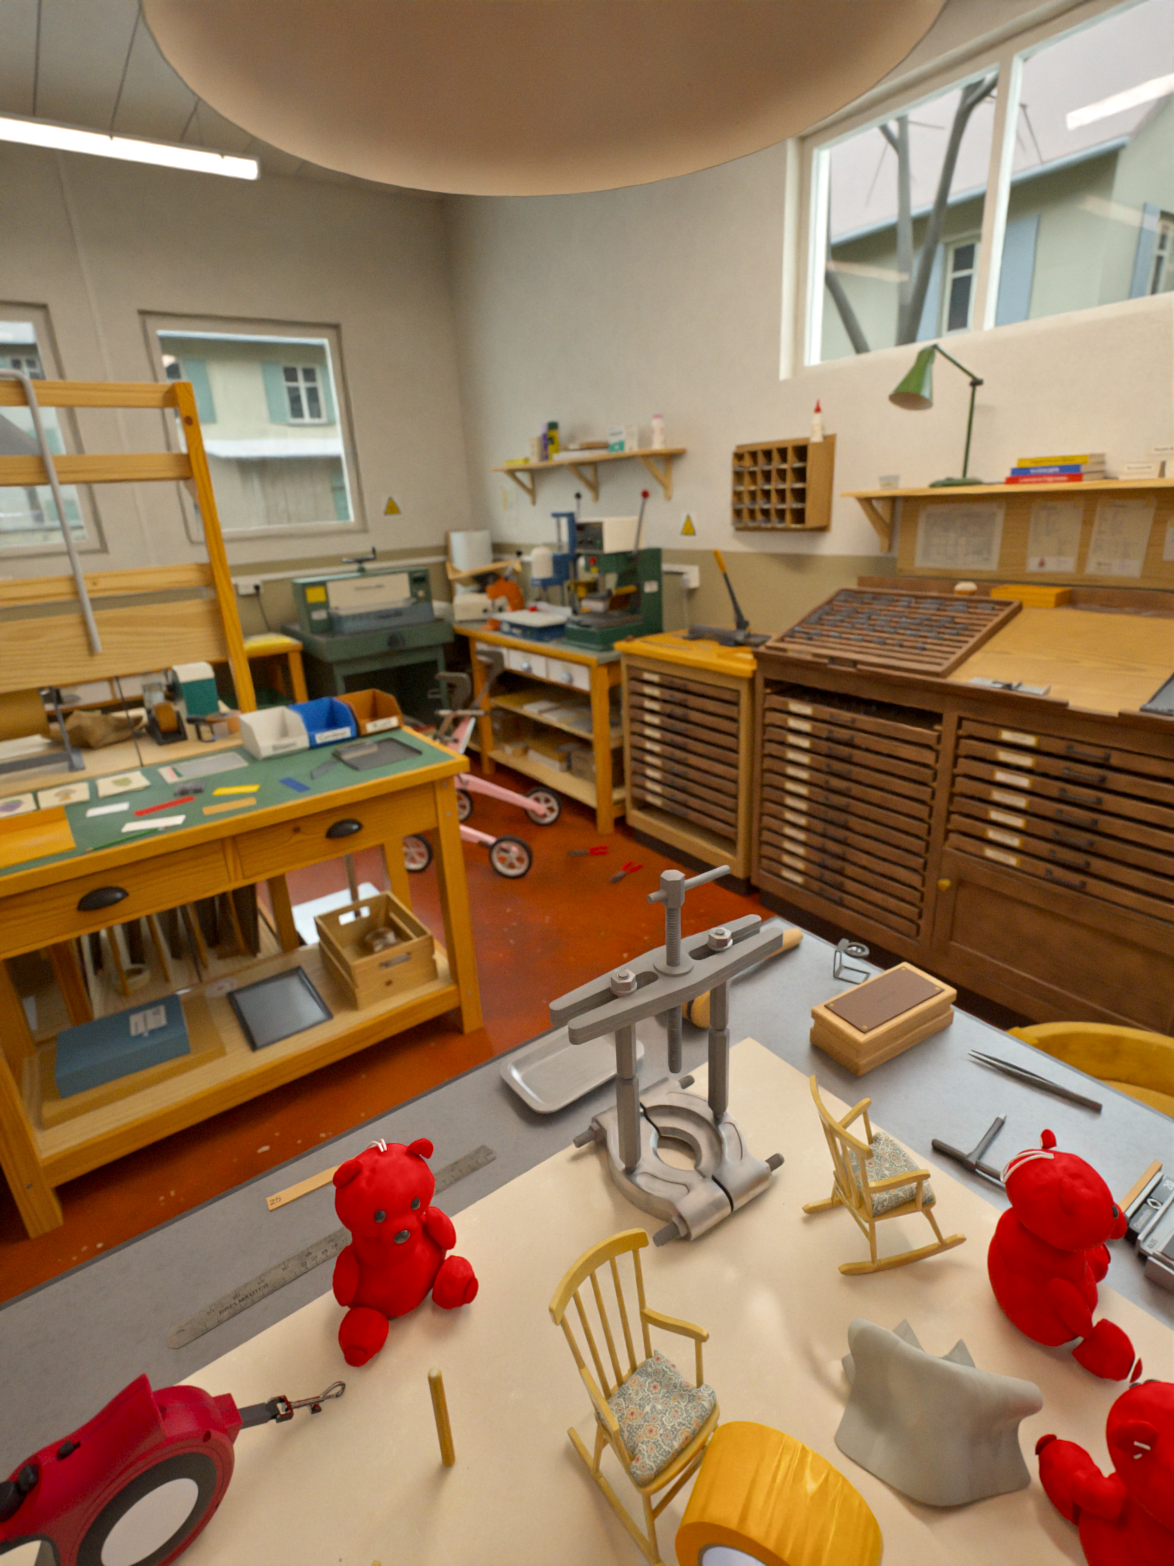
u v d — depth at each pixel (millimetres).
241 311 4296
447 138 469
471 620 4702
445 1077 2251
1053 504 2354
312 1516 552
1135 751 1930
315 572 4857
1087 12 2099
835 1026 941
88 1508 477
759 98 434
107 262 3911
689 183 3202
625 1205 777
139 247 3970
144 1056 2023
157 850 1740
